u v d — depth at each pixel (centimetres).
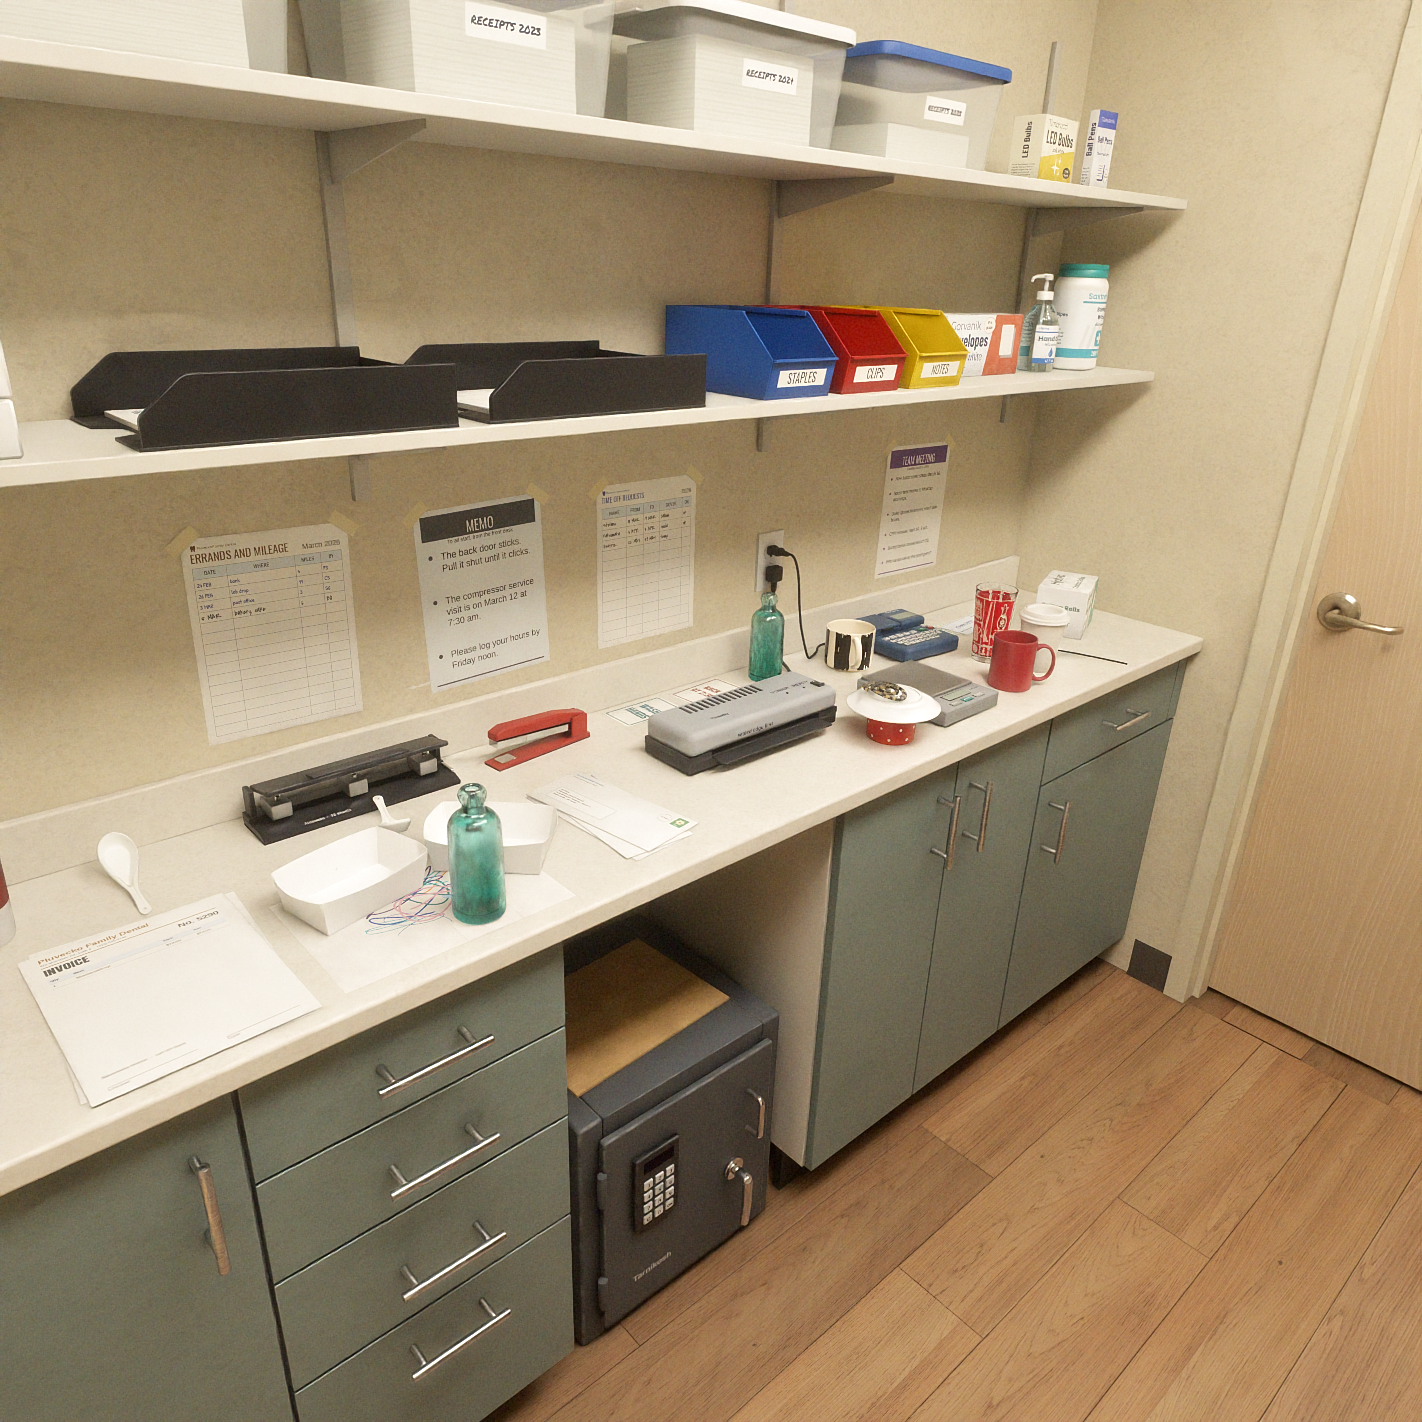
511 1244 141.3
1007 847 204.2
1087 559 247.9
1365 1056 236.5
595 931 202.7
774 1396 164.1
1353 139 189.6
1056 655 217.4
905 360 173.9
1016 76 206.3
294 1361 121.7
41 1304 98.2
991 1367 169.6
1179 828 247.3
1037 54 208.4
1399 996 228.0
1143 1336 175.5
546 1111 137.6
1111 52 216.5
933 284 209.2
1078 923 241.2
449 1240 132.9
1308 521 209.4
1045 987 240.1
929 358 174.2
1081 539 247.8
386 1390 133.8
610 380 132.4
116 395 117.7
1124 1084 230.1
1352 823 226.4
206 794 140.3
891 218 195.4
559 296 154.3
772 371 151.6
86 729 129.5
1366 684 217.7
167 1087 98.0
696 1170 173.2
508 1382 150.6
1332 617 213.1
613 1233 163.0
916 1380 167.3
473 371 145.7
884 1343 172.8
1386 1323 179.2
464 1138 128.9
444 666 161.0
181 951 116.4
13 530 117.7
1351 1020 236.9
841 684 198.3
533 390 125.5
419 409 116.7
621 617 181.8
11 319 111.6
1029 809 205.4
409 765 155.9
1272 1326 178.0
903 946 188.6
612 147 131.3
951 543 242.0
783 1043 188.3
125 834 134.8
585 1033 171.0
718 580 195.0
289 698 145.8
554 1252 148.2
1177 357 221.5
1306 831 234.1
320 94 99.3
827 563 214.5
